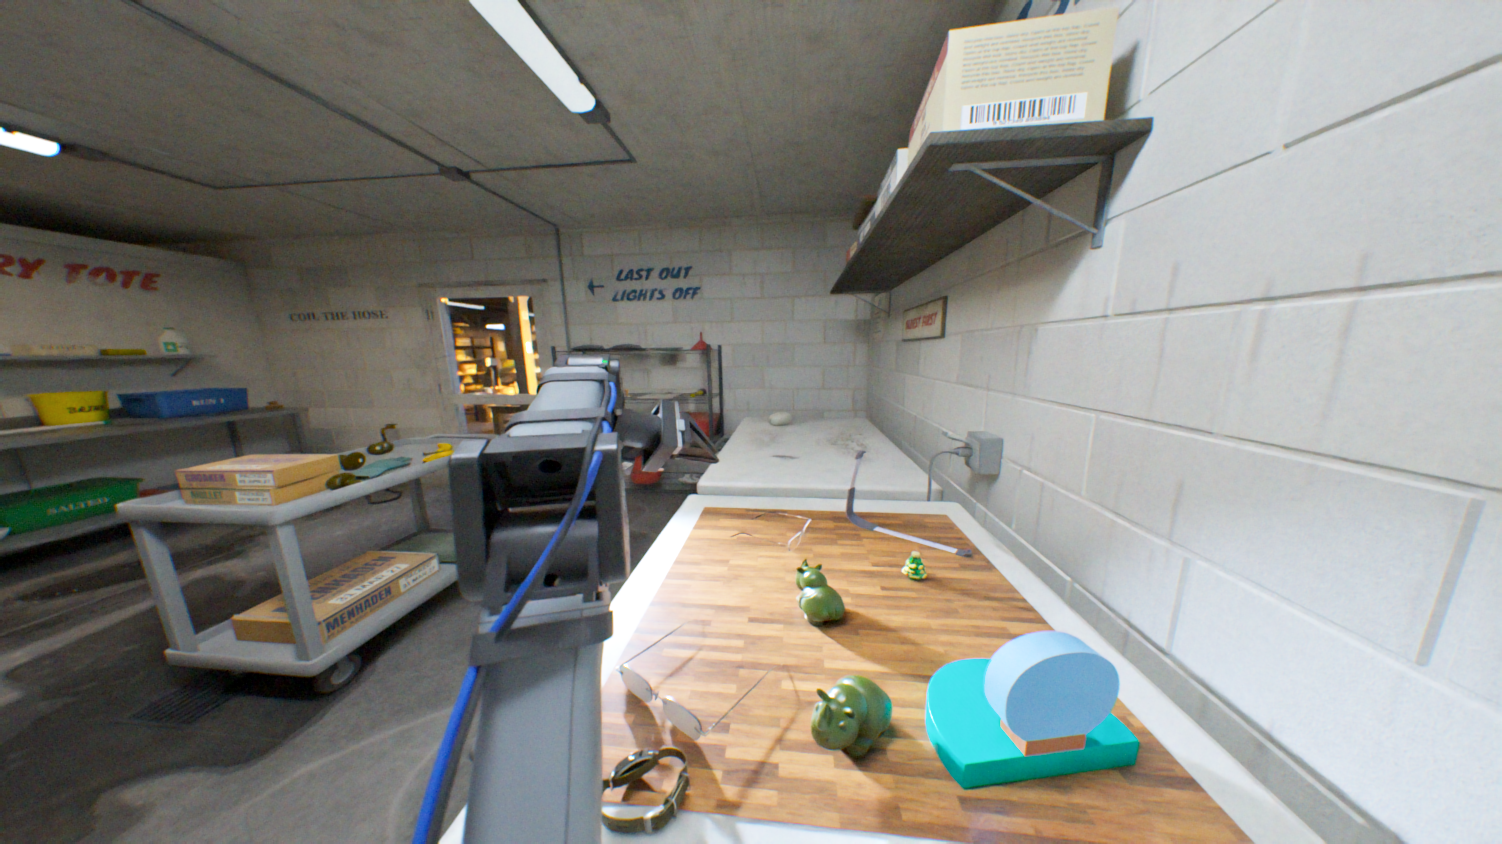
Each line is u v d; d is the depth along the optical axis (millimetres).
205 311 2994
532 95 1423
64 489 2219
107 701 1282
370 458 1762
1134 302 624
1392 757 355
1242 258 475
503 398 3192
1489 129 306
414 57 1235
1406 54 348
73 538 2448
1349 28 384
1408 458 347
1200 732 414
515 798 178
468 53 1221
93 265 2514
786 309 2823
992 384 1070
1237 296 480
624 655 525
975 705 415
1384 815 360
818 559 761
